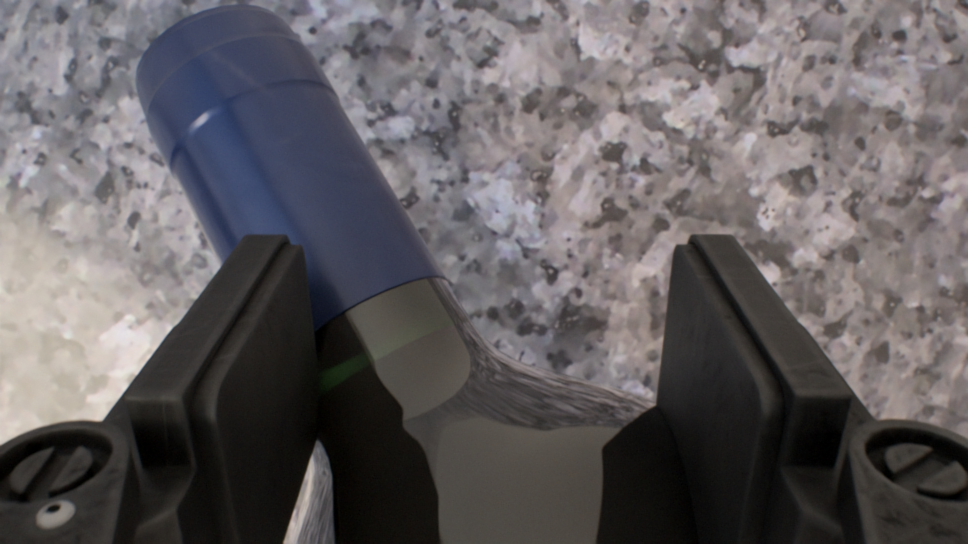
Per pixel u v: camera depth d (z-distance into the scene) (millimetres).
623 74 215
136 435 68
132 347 217
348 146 124
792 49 215
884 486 60
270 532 87
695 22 214
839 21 215
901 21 215
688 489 94
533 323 218
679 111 216
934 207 218
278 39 127
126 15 212
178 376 69
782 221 217
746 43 215
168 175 215
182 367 71
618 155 216
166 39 123
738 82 215
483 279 217
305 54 130
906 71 216
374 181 123
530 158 216
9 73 213
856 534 57
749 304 82
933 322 219
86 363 217
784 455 70
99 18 212
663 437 101
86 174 214
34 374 217
